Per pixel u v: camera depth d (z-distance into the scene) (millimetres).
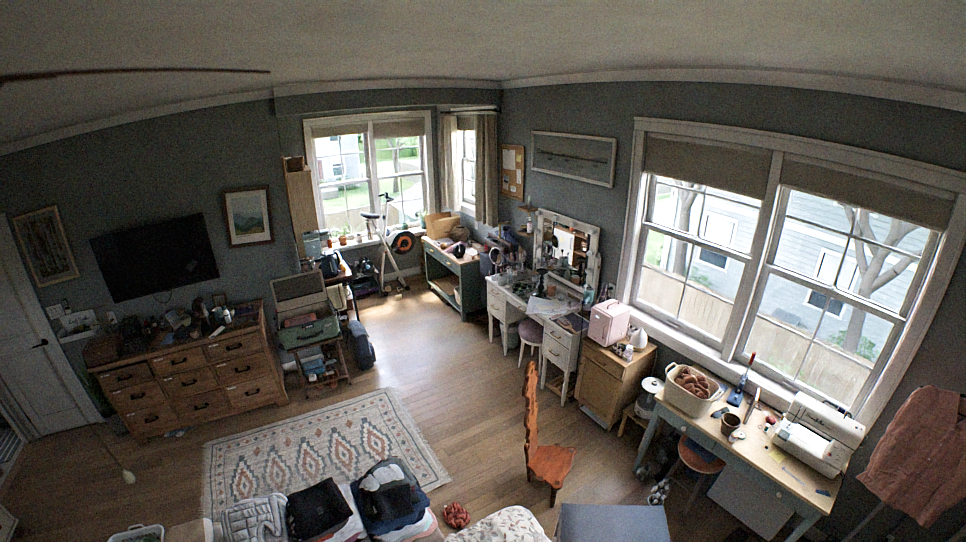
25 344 1741
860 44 697
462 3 953
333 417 2758
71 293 1928
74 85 875
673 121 1959
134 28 623
